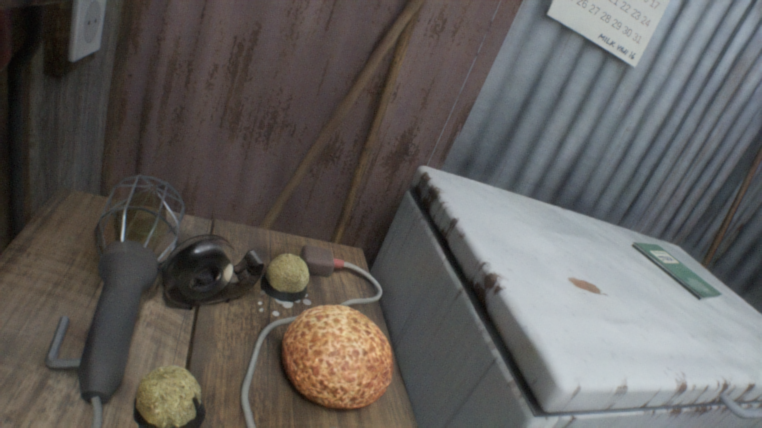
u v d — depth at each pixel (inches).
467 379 22.74
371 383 14.20
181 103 31.99
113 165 32.69
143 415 10.98
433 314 27.56
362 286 21.73
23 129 16.22
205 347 14.71
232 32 30.43
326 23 31.58
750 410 21.69
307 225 39.83
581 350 19.34
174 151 33.68
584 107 40.77
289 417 13.63
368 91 35.15
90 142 25.52
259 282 18.95
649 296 29.17
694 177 48.90
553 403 17.17
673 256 42.65
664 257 38.85
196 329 15.24
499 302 21.83
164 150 33.71
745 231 56.14
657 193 49.29
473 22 34.06
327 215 40.47
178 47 29.84
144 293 15.65
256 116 34.08
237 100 32.65
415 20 30.54
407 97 36.29
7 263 13.85
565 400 17.13
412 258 32.02
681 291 33.32
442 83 36.03
